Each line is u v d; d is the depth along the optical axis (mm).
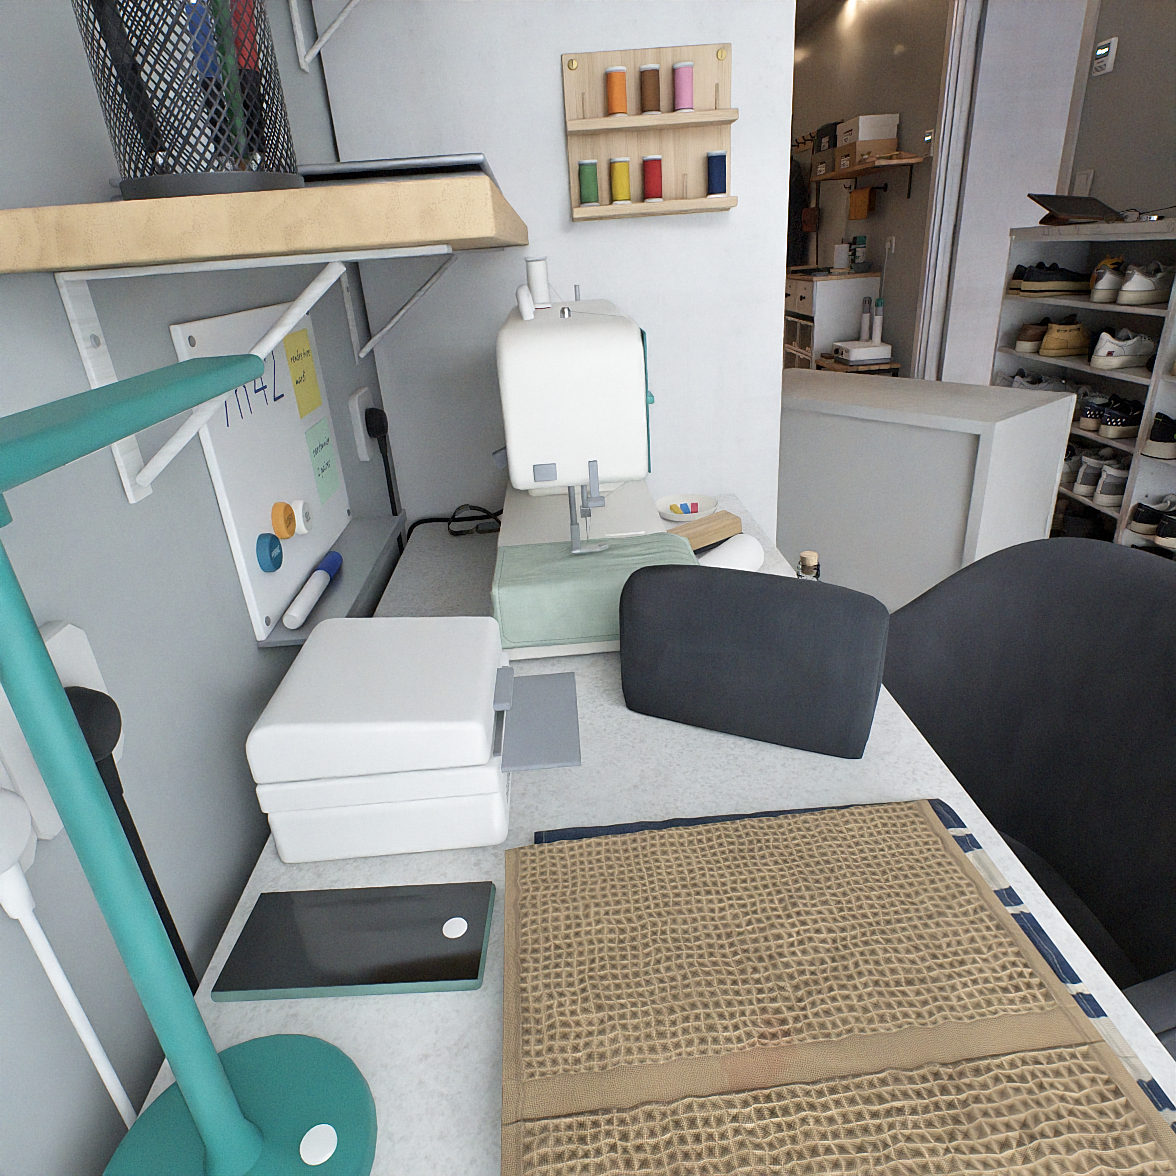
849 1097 323
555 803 539
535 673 706
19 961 332
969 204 3519
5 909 301
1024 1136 304
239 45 352
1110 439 2168
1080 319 2633
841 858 445
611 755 585
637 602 583
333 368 877
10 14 377
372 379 1059
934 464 1579
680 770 563
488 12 908
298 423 721
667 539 775
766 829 470
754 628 544
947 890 419
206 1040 294
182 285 531
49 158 398
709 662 571
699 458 1147
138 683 439
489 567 952
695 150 971
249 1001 409
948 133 3434
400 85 934
